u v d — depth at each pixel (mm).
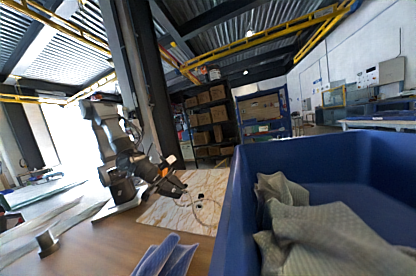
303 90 5830
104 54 3985
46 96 4554
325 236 113
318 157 303
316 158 305
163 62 5294
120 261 199
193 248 180
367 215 193
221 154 2291
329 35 3698
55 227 318
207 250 195
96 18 2806
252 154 362
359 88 2696
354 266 97
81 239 262
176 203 324
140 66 1632
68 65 4103
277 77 7666
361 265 94
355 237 120
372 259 90
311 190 285
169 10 2990
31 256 234
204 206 310
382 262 87
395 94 2338
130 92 1681
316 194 268
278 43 5436
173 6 2892
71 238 269
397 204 199
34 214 1633
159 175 302
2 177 3124
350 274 95
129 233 260
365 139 263
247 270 96
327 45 3856
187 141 2730
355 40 2937
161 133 1739
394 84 2327
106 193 500
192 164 2774
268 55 6112
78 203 444
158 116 1697
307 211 158
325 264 109
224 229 87
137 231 262
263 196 214
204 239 217
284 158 332
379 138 237
